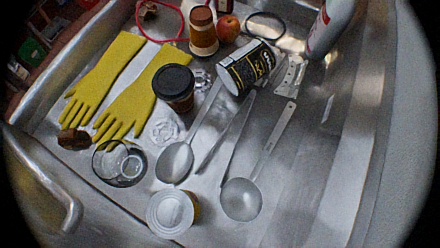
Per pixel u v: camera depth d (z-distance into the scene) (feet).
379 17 1.051
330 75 1.458
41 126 1.470
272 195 1.294
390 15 1.012
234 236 1.200
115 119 1.476
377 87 0.836
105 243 0.721
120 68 1.639
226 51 1.740
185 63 1.651
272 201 1.279
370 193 0.651
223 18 1.604
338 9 1.234
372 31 1.033
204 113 1.492
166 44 1.727
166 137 1.428
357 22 1.290
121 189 1.302
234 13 1.923
